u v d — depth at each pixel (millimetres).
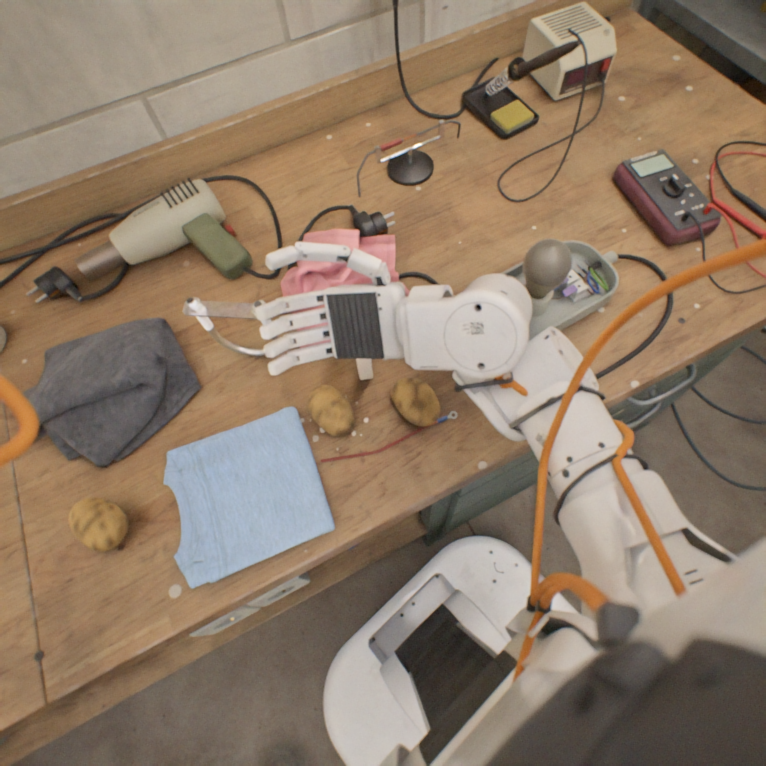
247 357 678
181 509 588
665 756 74
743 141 798
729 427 1492
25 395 663
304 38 797
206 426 636
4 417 659
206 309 579
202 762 1201
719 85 867
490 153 826
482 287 441
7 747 1095
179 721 1240
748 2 931
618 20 968
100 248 710
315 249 466
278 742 1208
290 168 838
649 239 728
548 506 1420
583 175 792
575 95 879
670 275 698
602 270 694
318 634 1307
